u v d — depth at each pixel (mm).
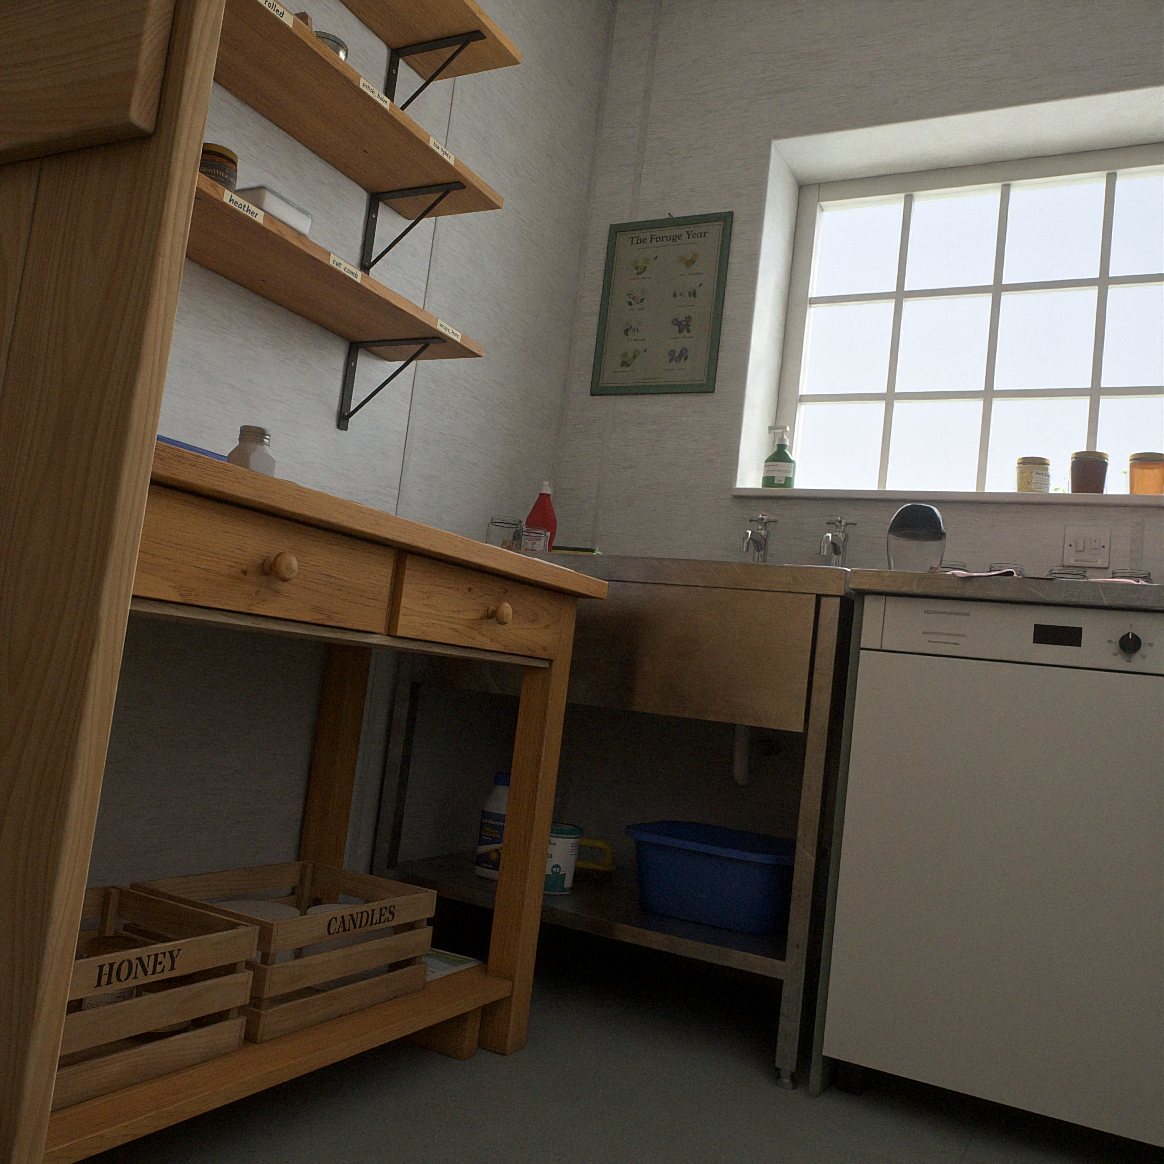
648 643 1958
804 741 2401
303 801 2033
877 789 1732
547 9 2632
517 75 2532
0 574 704
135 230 689
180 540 1098
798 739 2407
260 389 1875
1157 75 2249
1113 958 1547
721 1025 2057
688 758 2522
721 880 1978
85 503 675
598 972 2334
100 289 697
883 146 2611
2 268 751
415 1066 1662
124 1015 1168
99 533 665
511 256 2556
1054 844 1603
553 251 2726
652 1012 2088
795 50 2648
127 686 1668
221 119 1764
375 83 2092
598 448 2751
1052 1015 1573
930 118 2469
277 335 1903
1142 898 1540
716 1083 1743
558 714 1834
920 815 1696
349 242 2054
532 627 1732
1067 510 2213
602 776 2619
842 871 1740
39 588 684
